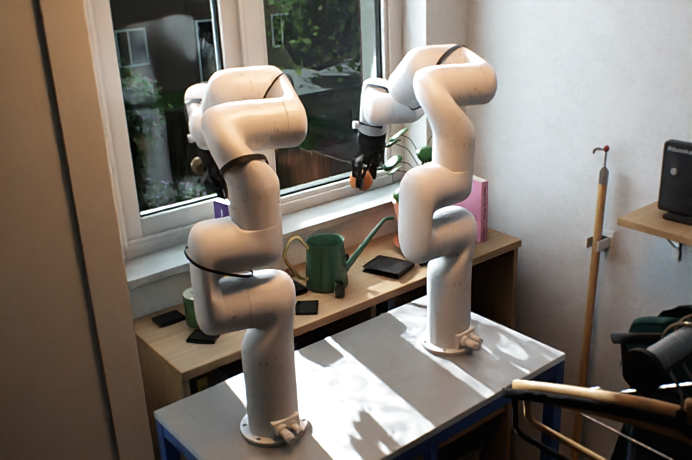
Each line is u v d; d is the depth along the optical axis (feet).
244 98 4.391
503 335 5.695
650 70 6.277
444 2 7.447
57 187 3.681
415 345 5.602
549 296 7.742
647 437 3.178
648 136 6.439
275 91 4.410
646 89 6.347
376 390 5.068
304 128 4.211
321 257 6.358
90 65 3.610
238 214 4.113
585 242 7.223
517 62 7.323
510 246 7.351
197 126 5.158
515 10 7.190
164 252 6.493
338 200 7.608
